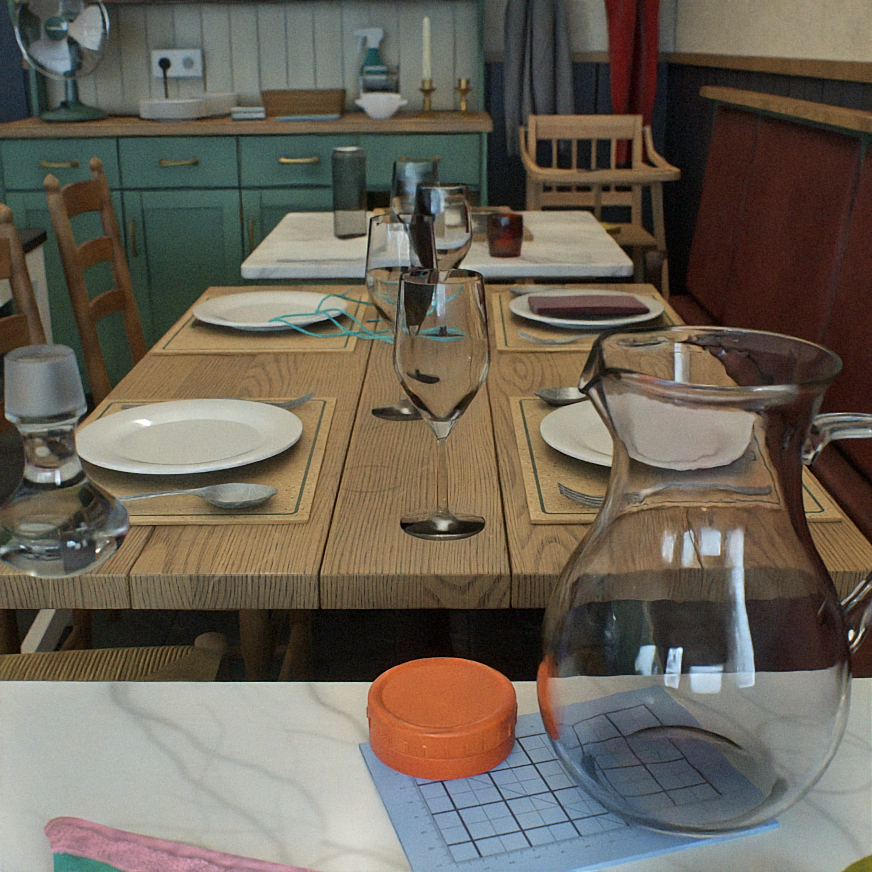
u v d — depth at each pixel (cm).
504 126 387.0
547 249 216.2
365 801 59.7
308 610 195.7
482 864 54.5
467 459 108.5
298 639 190.6
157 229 347.6
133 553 89.0
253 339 150.8
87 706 68.3
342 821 58.1
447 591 85.9
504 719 61.3
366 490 101.2
